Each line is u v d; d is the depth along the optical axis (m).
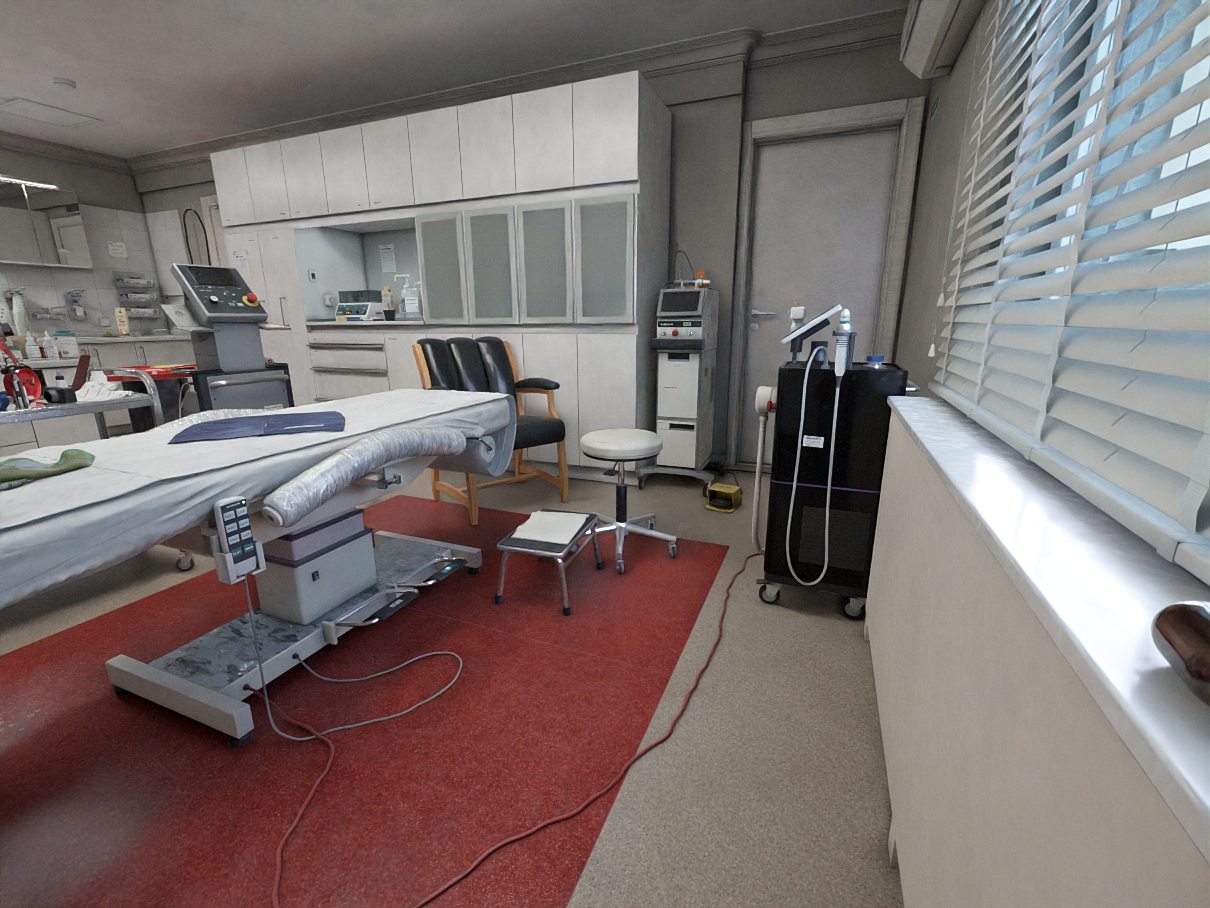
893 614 1.197
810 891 0.955
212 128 4.311
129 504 0.994
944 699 0.737
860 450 1.644
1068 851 0.388
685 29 2.897
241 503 1.141
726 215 3.251
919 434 1.042
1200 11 0.532
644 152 2.848
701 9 2.711
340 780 1.195
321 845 1.047
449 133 3.141
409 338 3.612
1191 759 0.277
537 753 1.264
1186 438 0.505
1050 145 1.272
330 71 3.346
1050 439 0.773
